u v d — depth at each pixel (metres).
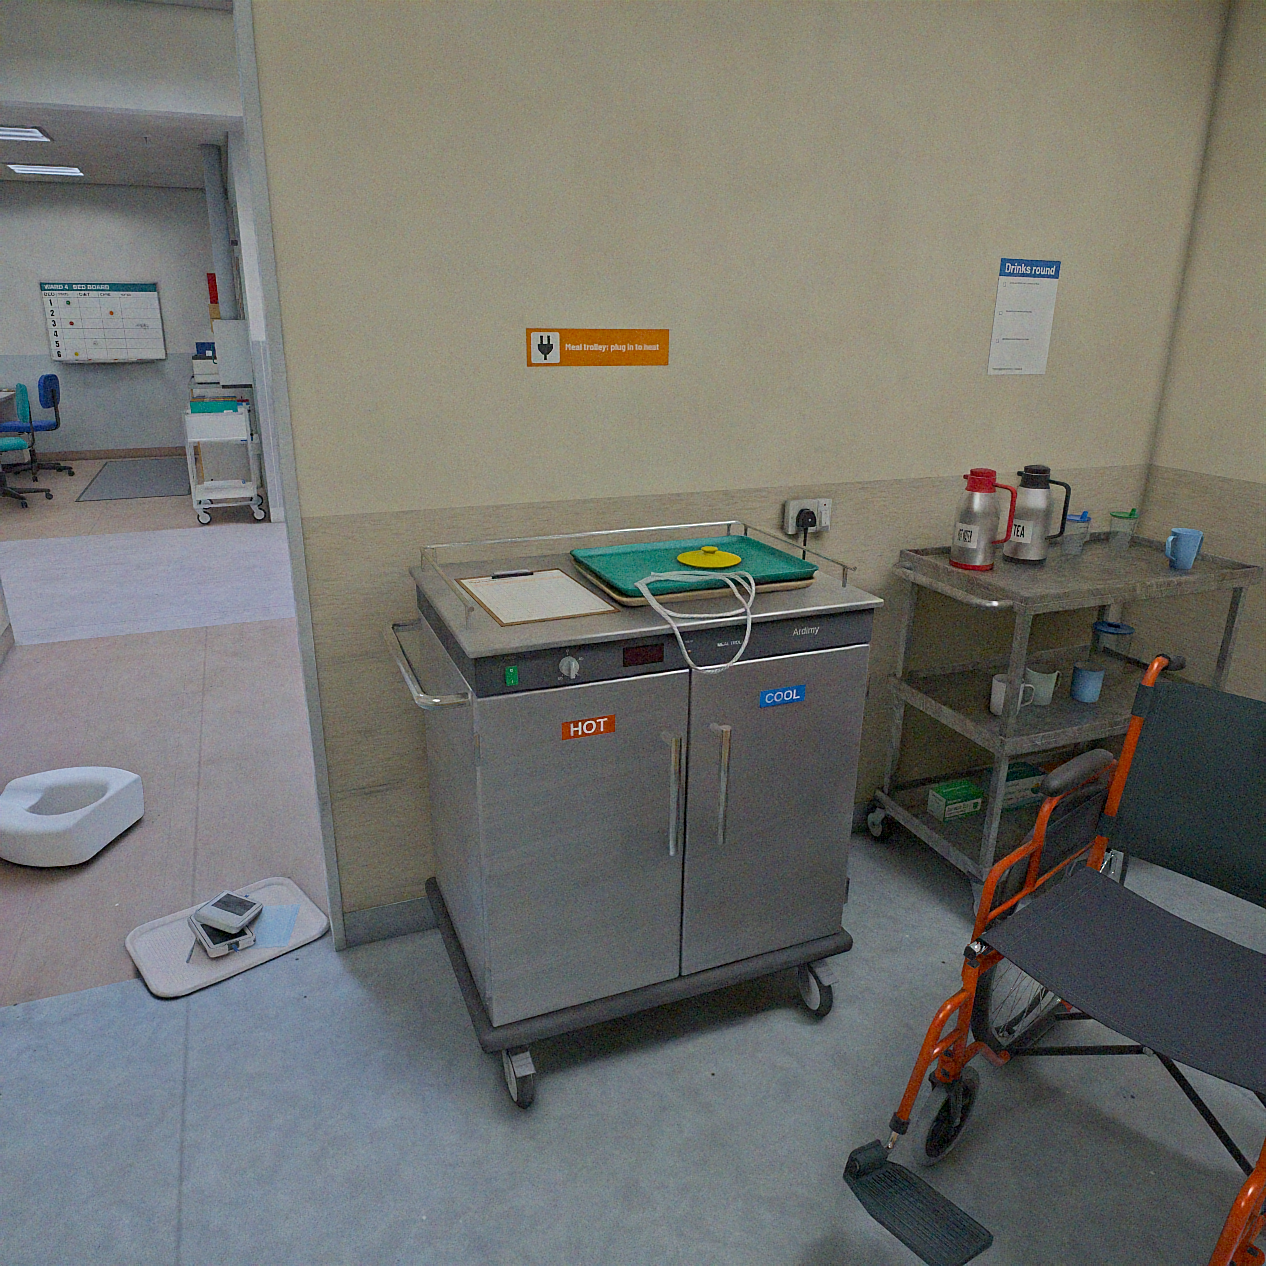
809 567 1.891
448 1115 1.818
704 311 2.156
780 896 1.948
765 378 2.269
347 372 1.898
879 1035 2.037
